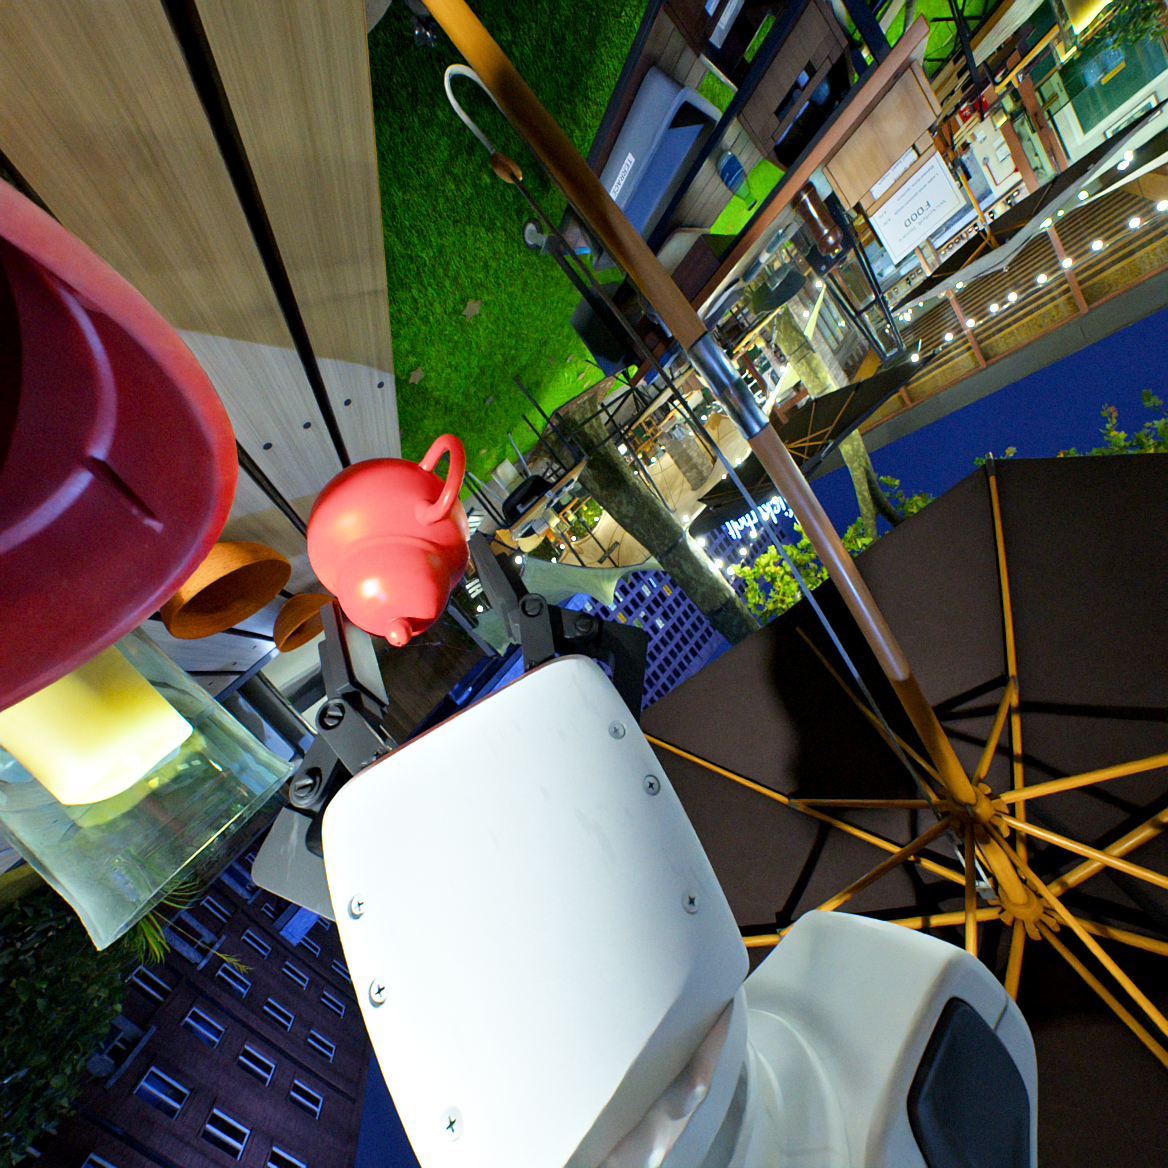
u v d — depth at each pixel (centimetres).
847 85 84.3
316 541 12.4
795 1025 8.5
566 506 541.6
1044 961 60.7
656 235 103.1
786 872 93.1
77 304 6.8
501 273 138.7
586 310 140.3
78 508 9.6
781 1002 9.3
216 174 14.0
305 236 18.7
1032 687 82.3
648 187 123.8
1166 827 54.3
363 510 12.1
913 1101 5.5
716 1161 6.2
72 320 7.1
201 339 18.5
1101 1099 42.5
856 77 214.7
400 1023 6.7
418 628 13.9
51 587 9.4
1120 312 431.8
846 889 71.8
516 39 74.5
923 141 66.7
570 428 362.3
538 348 218.9
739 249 91.5
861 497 608.3
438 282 118.1
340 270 21.8
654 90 87.4
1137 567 71.7
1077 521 86.8
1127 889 55.3
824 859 92.1
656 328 119.0
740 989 7.6
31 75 9.1
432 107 74.4
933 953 7.3
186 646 39.9
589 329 144.5
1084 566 81.5
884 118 67.9
